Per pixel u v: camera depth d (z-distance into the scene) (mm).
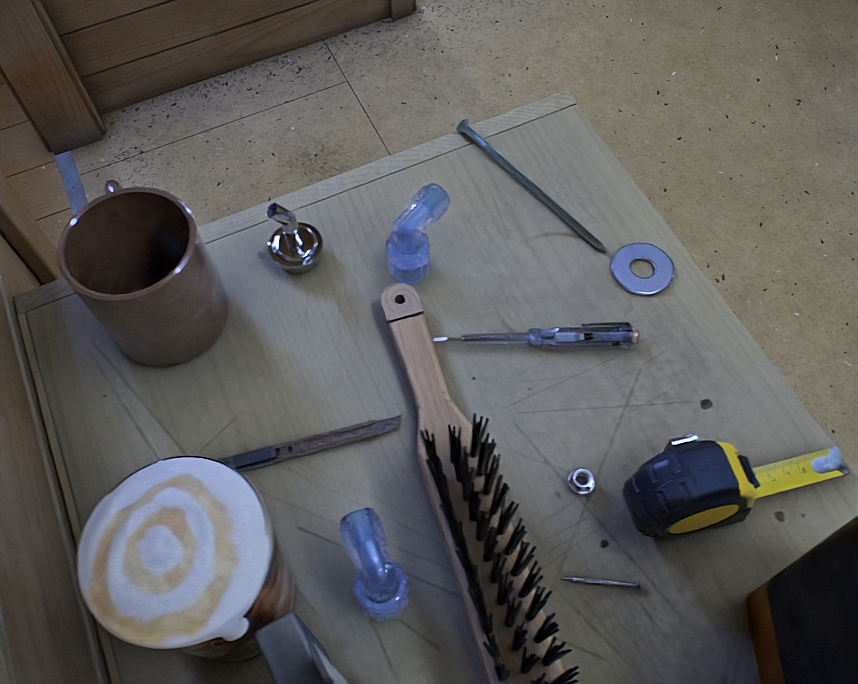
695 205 1753
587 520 522
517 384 569
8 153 1870
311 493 535
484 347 583
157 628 362
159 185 1814
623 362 575
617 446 545
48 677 404
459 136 678
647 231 628
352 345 586
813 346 1585
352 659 485
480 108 1901
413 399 565
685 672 477
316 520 526
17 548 433
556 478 535
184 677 483
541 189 650
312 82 1954
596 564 508
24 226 678
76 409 567
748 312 1624
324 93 1936
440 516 510
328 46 2011
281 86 1950
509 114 688
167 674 484
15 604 402
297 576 509
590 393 564
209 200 1791
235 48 1930
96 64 1808
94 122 1838
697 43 1986
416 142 1856
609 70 1950
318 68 1976
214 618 365
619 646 485
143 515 380
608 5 2057
